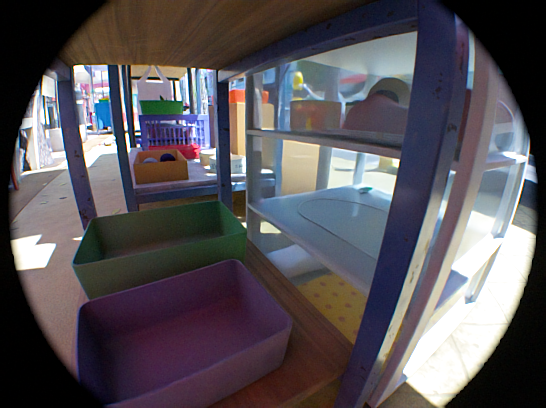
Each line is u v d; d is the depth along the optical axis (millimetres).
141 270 269
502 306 411
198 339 231
